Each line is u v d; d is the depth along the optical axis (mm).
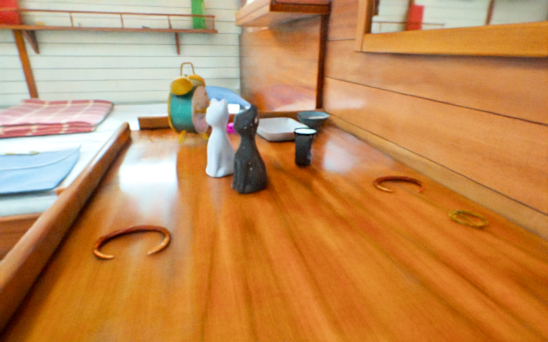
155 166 505
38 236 266
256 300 239
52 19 1754
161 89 2025
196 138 662
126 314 226
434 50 423
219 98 1542
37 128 1247
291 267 276
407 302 239
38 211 776
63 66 1846
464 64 404
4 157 998
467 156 412
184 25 1928
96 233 323
